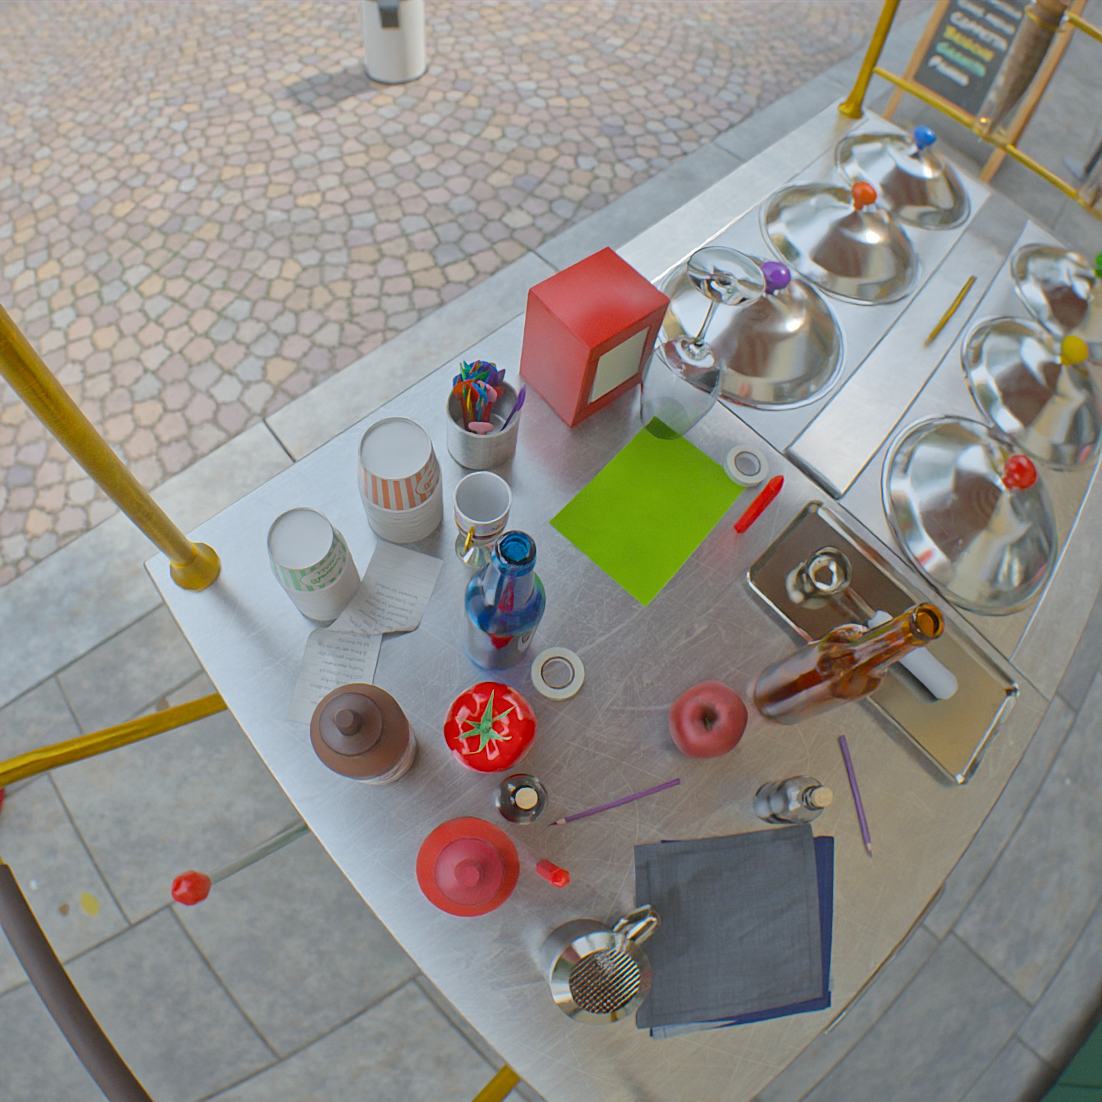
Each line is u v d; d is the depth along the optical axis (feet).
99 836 3.909
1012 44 6.725
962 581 1.859
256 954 3.453
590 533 2.144
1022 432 2.180
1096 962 2.395
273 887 3.743
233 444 5.892
